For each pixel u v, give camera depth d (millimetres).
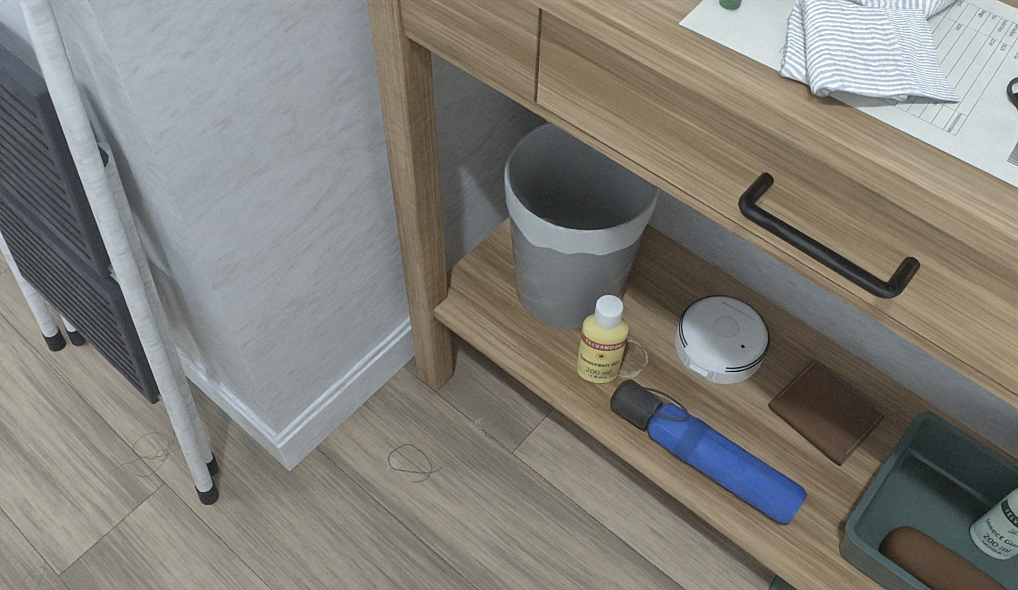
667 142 645
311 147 903
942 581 917
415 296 1140
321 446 1269
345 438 1277
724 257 1213
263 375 1073
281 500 1221
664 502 1230
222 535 1191
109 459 1251
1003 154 508
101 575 1156
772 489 970
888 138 515
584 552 1187
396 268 1184
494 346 1125
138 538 1186
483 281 1183
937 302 568
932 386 1098
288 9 770
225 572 1162
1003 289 526
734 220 650
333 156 940
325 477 1242
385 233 1111
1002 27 576
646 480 1248
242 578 1158
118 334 983
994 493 1000
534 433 1287
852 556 950
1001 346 555
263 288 974
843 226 582
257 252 930
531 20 660
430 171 956
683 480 1026
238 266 918
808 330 1148
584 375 1088
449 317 1149
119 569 1161
